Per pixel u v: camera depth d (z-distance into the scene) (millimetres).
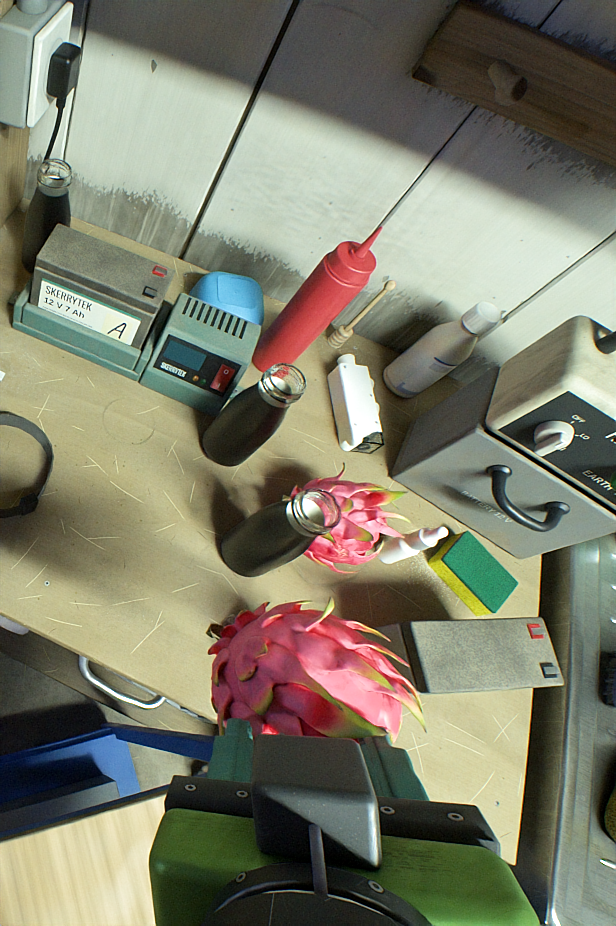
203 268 707
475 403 509
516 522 484
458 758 487
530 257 504
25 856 463
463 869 120
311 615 271
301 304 544
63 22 469
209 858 141
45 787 1112
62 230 563
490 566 538
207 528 562
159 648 513
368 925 101
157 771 1273
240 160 566
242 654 265
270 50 468
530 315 551
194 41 488
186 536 557
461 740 493
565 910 424
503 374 488
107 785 1029
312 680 229
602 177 420
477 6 365
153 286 540
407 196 517
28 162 688
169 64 516
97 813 481
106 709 1320
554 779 471
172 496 574
